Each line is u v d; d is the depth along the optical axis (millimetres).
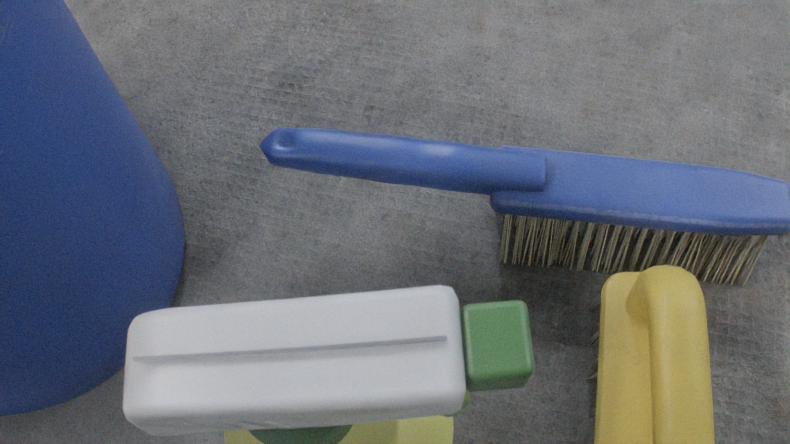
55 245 252
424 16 450
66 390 343
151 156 360
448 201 392
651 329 275
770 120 394
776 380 330
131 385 135
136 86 451
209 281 386
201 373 131
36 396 331
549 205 322
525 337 128
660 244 369
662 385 261
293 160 331
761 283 353
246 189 408
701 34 426
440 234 385
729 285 355
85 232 269
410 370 125
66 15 258
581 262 362
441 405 126
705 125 397
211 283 385
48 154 230
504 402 343
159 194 354
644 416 298
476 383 128
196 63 453
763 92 403
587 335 353
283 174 410
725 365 337
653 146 395
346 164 328
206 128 430
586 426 333
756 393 329
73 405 362
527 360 126
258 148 420
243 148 421
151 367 133
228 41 458
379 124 418
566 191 321
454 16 448
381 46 443
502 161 323
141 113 441
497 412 341
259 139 422
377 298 132
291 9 465
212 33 463
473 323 130
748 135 392
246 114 431
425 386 123
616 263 360
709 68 414
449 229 385
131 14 480
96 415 359
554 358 349
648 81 414
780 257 358
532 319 359
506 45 434
